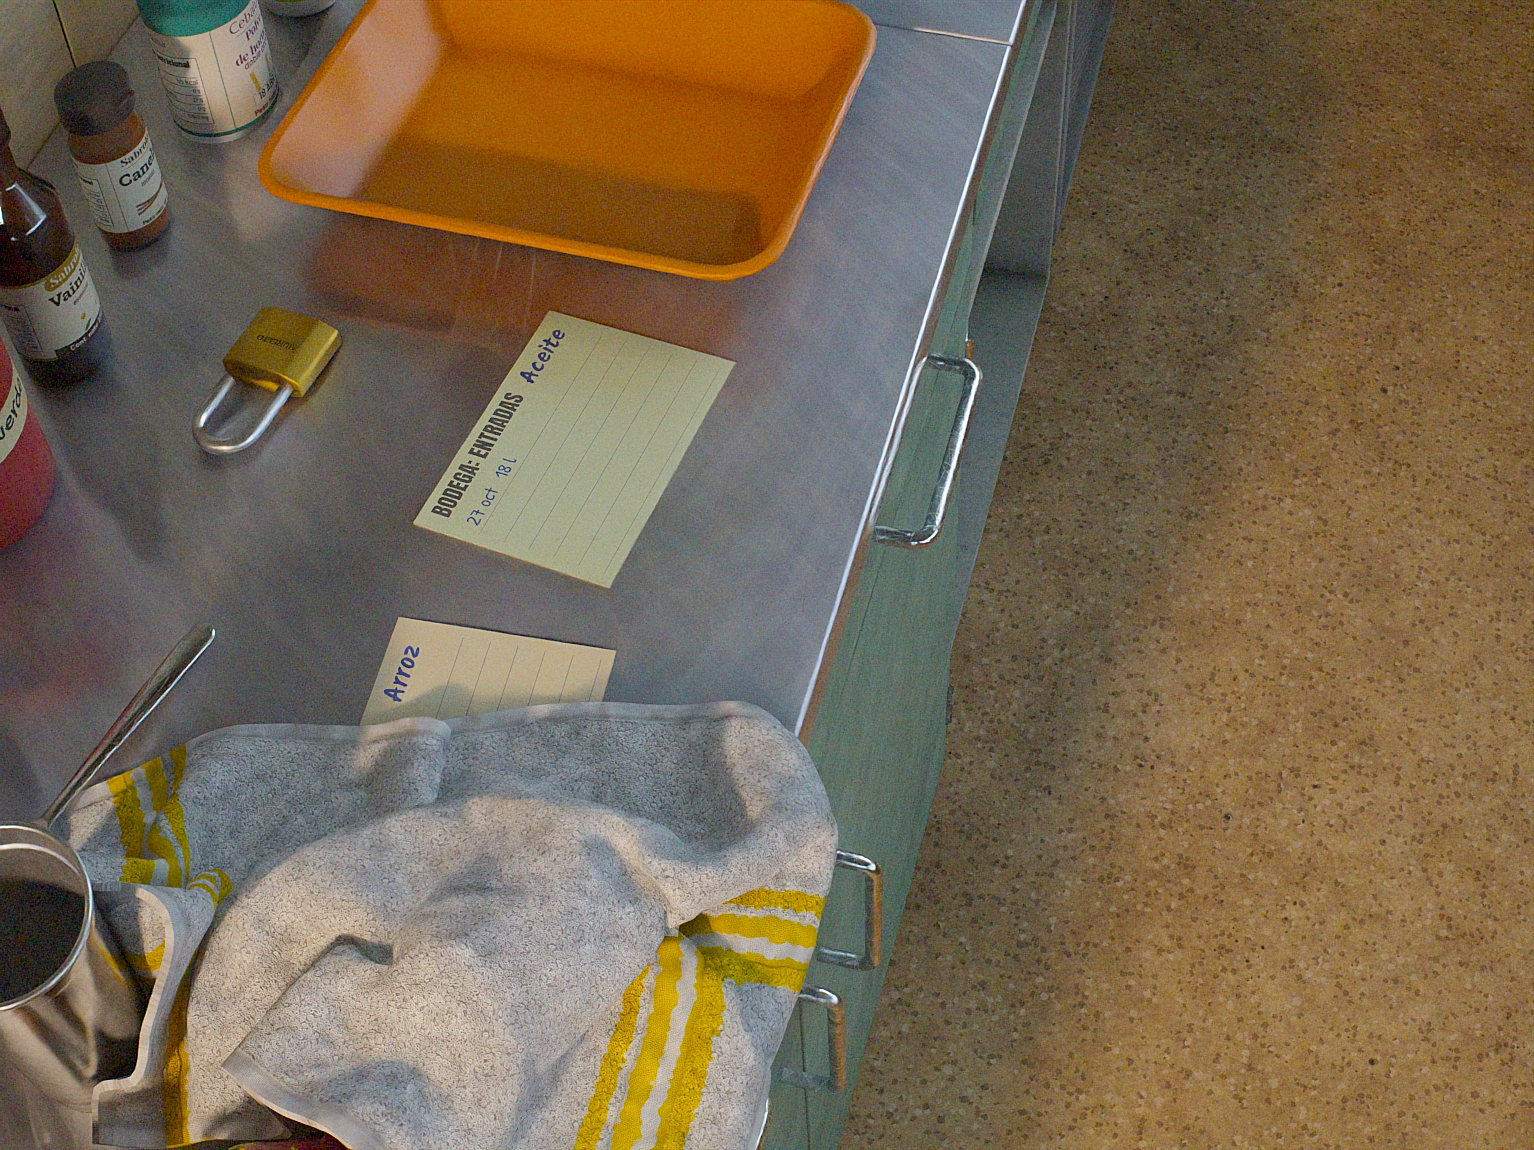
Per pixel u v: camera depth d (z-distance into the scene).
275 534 0.969
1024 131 1.983
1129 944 1.783
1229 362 2.196
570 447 0.994
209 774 0.864
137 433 1.012
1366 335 2.216
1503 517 2.057
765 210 1.069
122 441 1.009
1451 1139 1.651
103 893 0.741
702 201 1.094
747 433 0.998
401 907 0.781
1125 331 2.227
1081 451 2.125
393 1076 0.734
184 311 1.063
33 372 1.027
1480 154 2.397
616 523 0.964
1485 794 1.858
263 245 1.091
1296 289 2.261
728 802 0.853
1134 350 2.210
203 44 1.089
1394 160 2.391
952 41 1.176
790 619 0.930
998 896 1.817
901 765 1.477
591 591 0.943
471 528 0.965
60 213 0.968
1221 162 2.391
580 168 1.113
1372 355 2.198
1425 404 2.153
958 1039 1.734
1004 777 1.892
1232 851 1.835
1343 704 1.926
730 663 0.917
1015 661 1.970
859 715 1.207
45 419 1.020
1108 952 1.779
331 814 0.867
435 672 0.916
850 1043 1.517
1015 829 1.858
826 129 1.064
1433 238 2.308
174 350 1.046
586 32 1.169
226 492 0.986
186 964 0.765
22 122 1.131
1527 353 2.195
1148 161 2.394
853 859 1.130
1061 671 1.961
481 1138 0.728
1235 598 2.006
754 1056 0.798
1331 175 2.375
